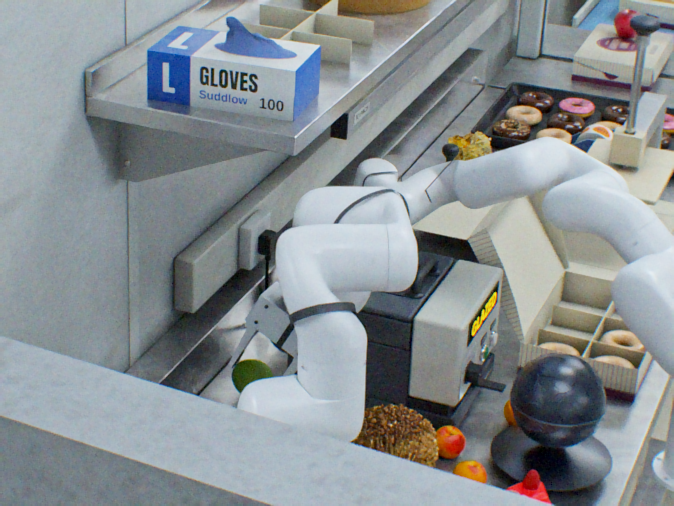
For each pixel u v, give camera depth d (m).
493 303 2.632
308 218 1.989
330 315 1.853
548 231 2.979
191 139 2.295
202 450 0.489
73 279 2.300
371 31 2.463
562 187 2.444
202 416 0.507
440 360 2.507
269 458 0.487
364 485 0.475
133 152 2.344
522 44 4.316
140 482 0.486
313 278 1.858
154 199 2.507
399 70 3.105
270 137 2.126
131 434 0.496
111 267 2.410
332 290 1.909
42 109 2.118
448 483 0.478
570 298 3.013
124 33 2.297
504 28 4.473
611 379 2.689
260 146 2.138
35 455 0.503
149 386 0.523
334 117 2.240
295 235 1.891
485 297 2.579
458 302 2.547
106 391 0.519
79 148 2.238
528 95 3.969
